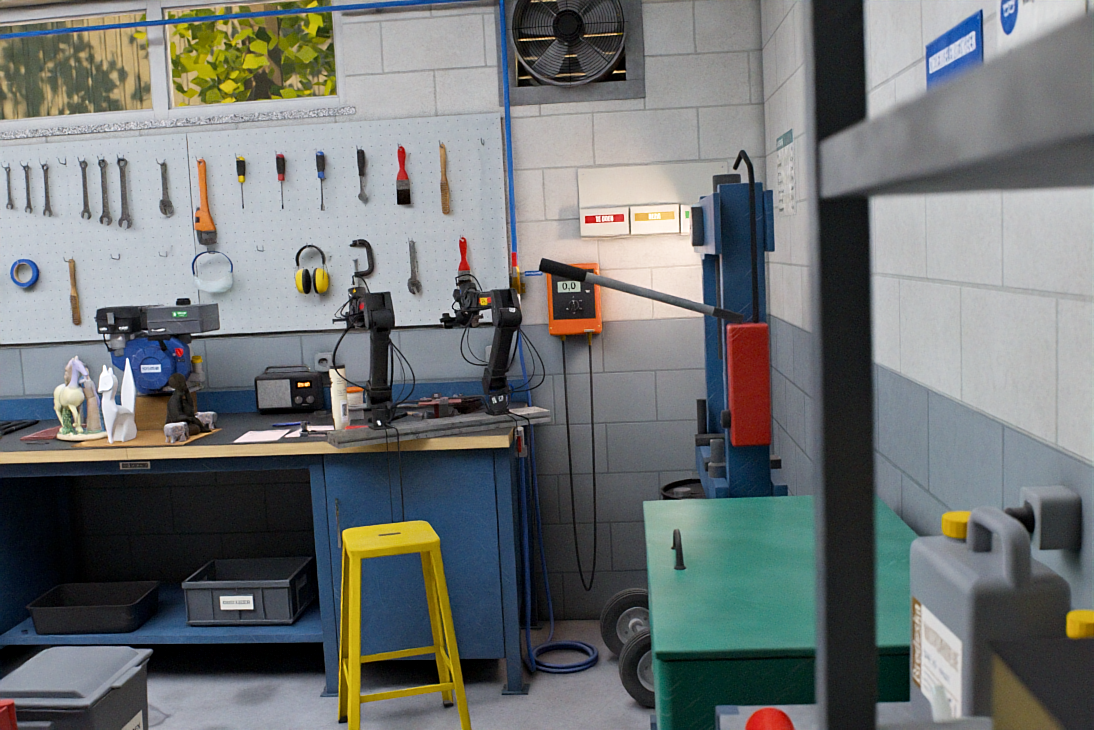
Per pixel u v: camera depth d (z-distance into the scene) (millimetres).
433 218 4141
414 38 4092
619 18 4194
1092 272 1248
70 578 4367
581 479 4231
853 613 598
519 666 3599
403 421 3847
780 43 3545
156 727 3455
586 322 4069
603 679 3688
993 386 1614
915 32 1945
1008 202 1516
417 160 4121
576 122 4080
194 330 3849
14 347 4356
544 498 4251
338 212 4167
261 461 3595
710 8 3995
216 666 3971
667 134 4059
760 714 1199
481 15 4063
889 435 2285
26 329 4320
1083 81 242
